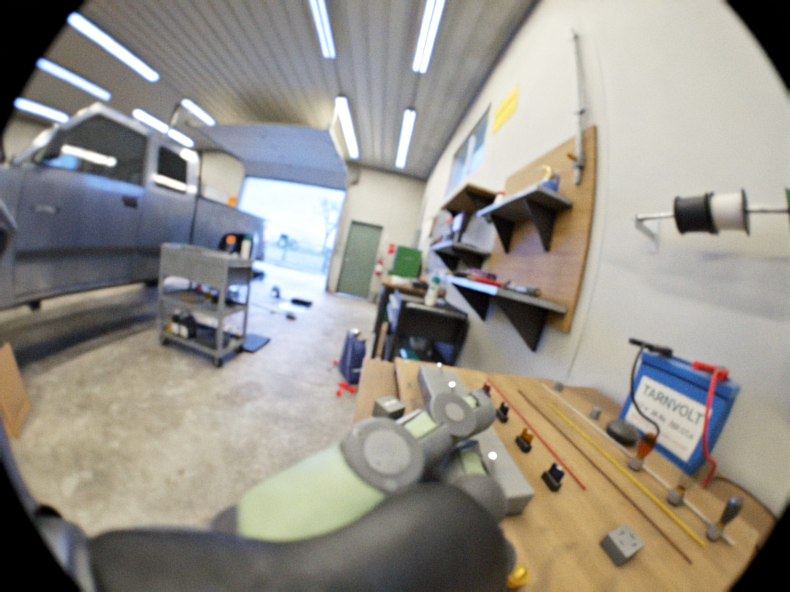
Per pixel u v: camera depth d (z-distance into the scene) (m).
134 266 1.283
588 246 0.703
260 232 3.554
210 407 1.207
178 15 0.827
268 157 5.080
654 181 0.427
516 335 1.073
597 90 0.605
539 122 1.077
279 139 4.005
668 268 0.393
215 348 1.668
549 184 0.831
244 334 2.017
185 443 0.854
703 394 0.182
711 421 0.151
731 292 0.213
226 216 2.530
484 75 2.174
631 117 0.470
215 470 0.806
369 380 0.402
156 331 1.729
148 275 1.481
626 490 0.155
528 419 0.317
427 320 1.631
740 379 0.161
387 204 6.404
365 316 4.879
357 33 1.795
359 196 6.306
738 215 0.150
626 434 0.244
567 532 0.120
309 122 4.111
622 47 0.398
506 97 1.565
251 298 3.985
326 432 1.403
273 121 4.080
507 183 1.396
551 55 0.894
